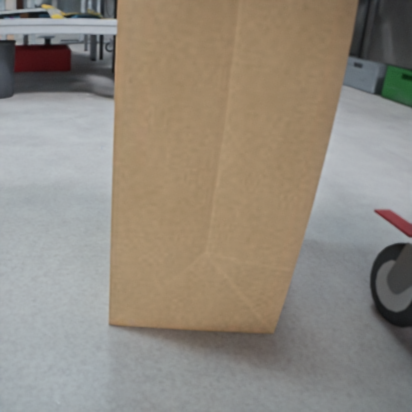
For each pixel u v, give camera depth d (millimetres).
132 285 388
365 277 510
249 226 350
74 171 804
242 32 276
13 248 539
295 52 274
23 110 1295
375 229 641
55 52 2198
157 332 409
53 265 508
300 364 372
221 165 329
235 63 289
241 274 375
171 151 320
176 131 312
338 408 324
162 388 345
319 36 265
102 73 2222
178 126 310
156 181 333
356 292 479
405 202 762
